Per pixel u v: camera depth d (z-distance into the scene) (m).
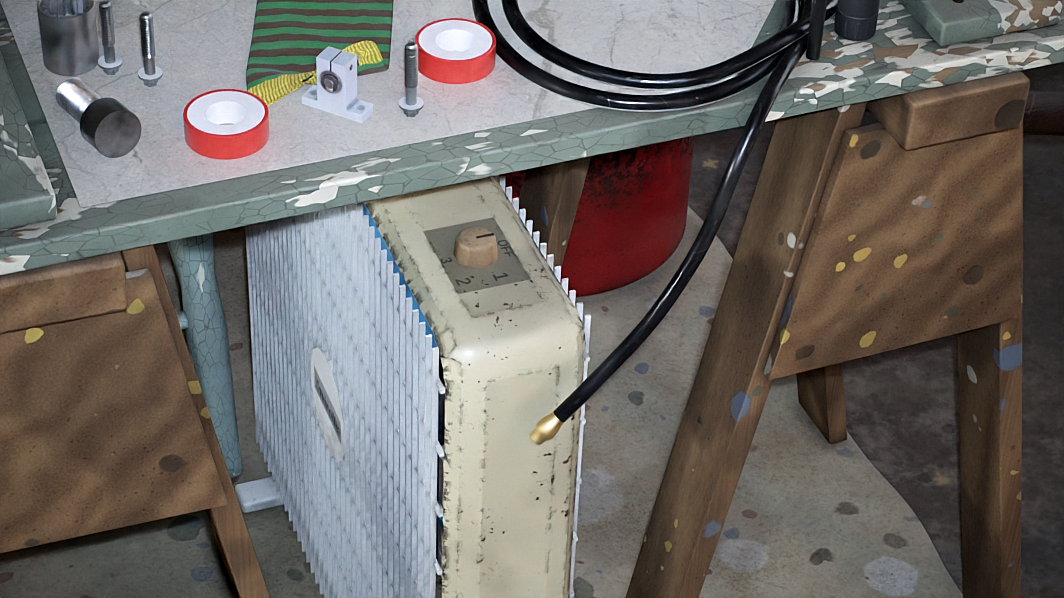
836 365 2.178
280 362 2.007
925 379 2.323
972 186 1.627
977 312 1.708
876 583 2.105
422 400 1.586
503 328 1.532
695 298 2.404
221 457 1.538
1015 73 1.543
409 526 1.694
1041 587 2.110
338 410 1.820
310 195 1.392
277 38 1.501
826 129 1.566
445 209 1.622
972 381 1.835
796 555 2.129
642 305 2.393
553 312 1.546
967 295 1.693
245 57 1.490
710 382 1.723
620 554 2.121
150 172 1.393
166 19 1.520
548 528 1.638
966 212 1.640
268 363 2.056
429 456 1.601
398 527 1.730
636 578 1.845
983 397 1.825
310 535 2.029
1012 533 1.903
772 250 1.636
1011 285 1.705
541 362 1.541
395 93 1.465
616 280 2.398
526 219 1.982
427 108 1.454
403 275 1.584
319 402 1.880
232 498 1.564
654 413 2.268
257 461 2.197
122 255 1.424
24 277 1.347
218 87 1.463
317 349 1.848
